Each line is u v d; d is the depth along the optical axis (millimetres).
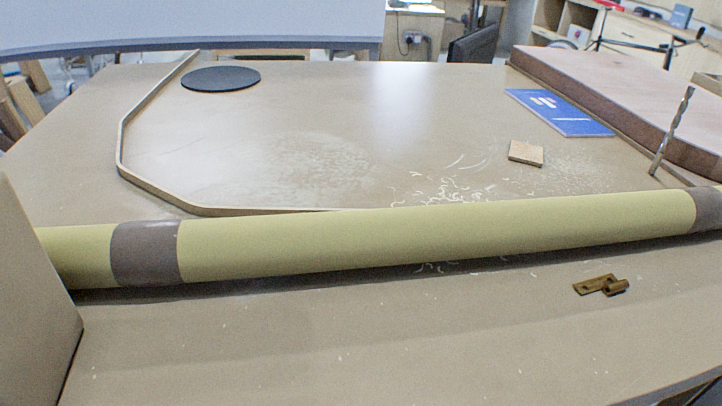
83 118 550
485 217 325
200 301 292
